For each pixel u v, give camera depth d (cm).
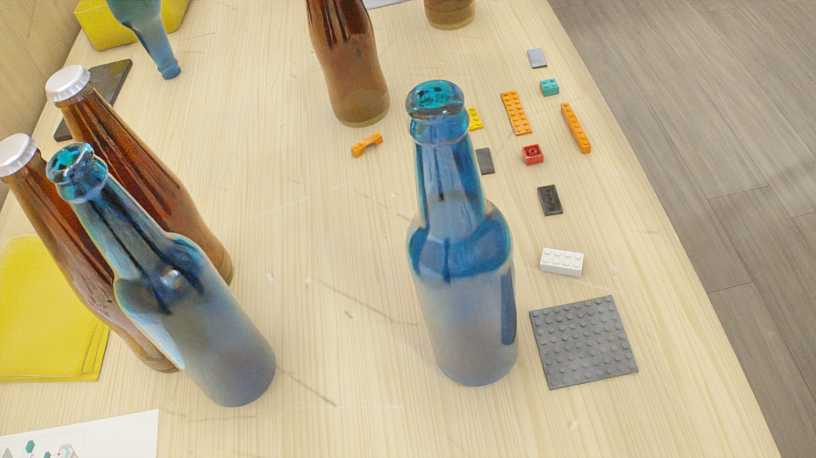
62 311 51.8
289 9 80.0
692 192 156.4
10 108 70.0
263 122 65.0
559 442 38.8
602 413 39.5
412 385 43.1
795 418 114.8
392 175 56.8
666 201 156.0
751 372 123.1
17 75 72.4
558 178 53.3
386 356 45.0
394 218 53.4
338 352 45.8
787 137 163.2
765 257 140.2
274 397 44.2
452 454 39.5
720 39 195.4
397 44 70.3
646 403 39.4
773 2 205.3
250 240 54.4
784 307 131.1
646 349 41.9
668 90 182.8
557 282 46.6
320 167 59.0
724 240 145.4
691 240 147.1
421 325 46.2
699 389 39.3
